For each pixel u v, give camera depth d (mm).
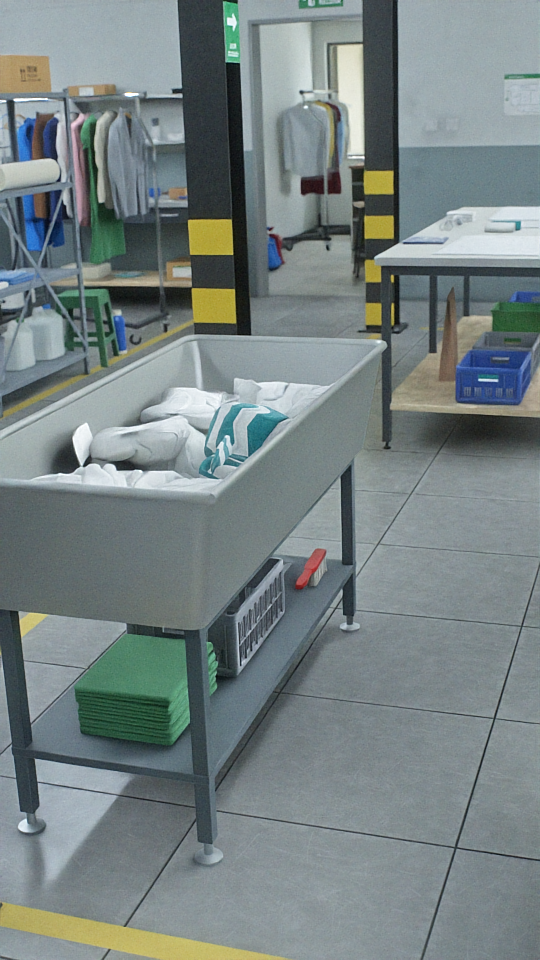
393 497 4956
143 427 2976
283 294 10138
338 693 3350
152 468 3105
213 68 4977
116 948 2359
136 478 2832
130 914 2459
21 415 6488
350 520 3625
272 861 2618
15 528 2419
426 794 2848
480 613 3828
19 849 2689
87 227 10307
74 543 2390
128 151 8030
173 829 2747
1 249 10630
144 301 10047
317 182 13210
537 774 2912
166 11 9531
